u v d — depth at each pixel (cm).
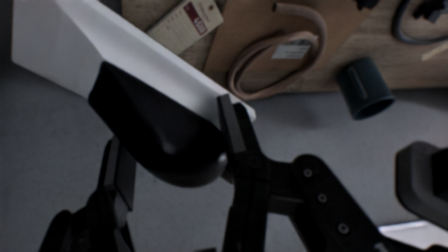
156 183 48.6
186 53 44.3
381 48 50.6
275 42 41.4
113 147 12.3
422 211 7.6
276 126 58.0
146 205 46.7
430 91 70.1
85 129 51.2
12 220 42.6
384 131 61.9
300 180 8.0
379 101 52.9
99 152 49.6
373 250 6.3
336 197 7.3
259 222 7.1
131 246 10.7
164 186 48.6
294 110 60.7
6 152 47.1
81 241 10.3
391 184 55.9
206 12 36.5
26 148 47.9
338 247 6.6
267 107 59.9
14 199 43.9
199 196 48.7
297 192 8.3
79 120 51.8
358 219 6.8
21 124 49.7
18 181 45.3
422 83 64.9
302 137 57.8
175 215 46.6
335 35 45.0
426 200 7.5
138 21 37.4
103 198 10.3
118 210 10.9
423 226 51.4
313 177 7.9
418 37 49.3
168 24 37.6
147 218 45.7
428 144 8.3
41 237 42.1
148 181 48.6
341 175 55.1
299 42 45.3
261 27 41.1
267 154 54.7
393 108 65.5
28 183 45.4
